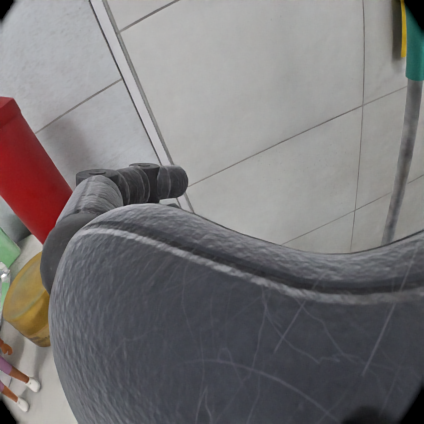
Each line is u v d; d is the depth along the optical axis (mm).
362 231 642
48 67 306
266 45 352
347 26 351
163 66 345
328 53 372
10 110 239
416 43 218
